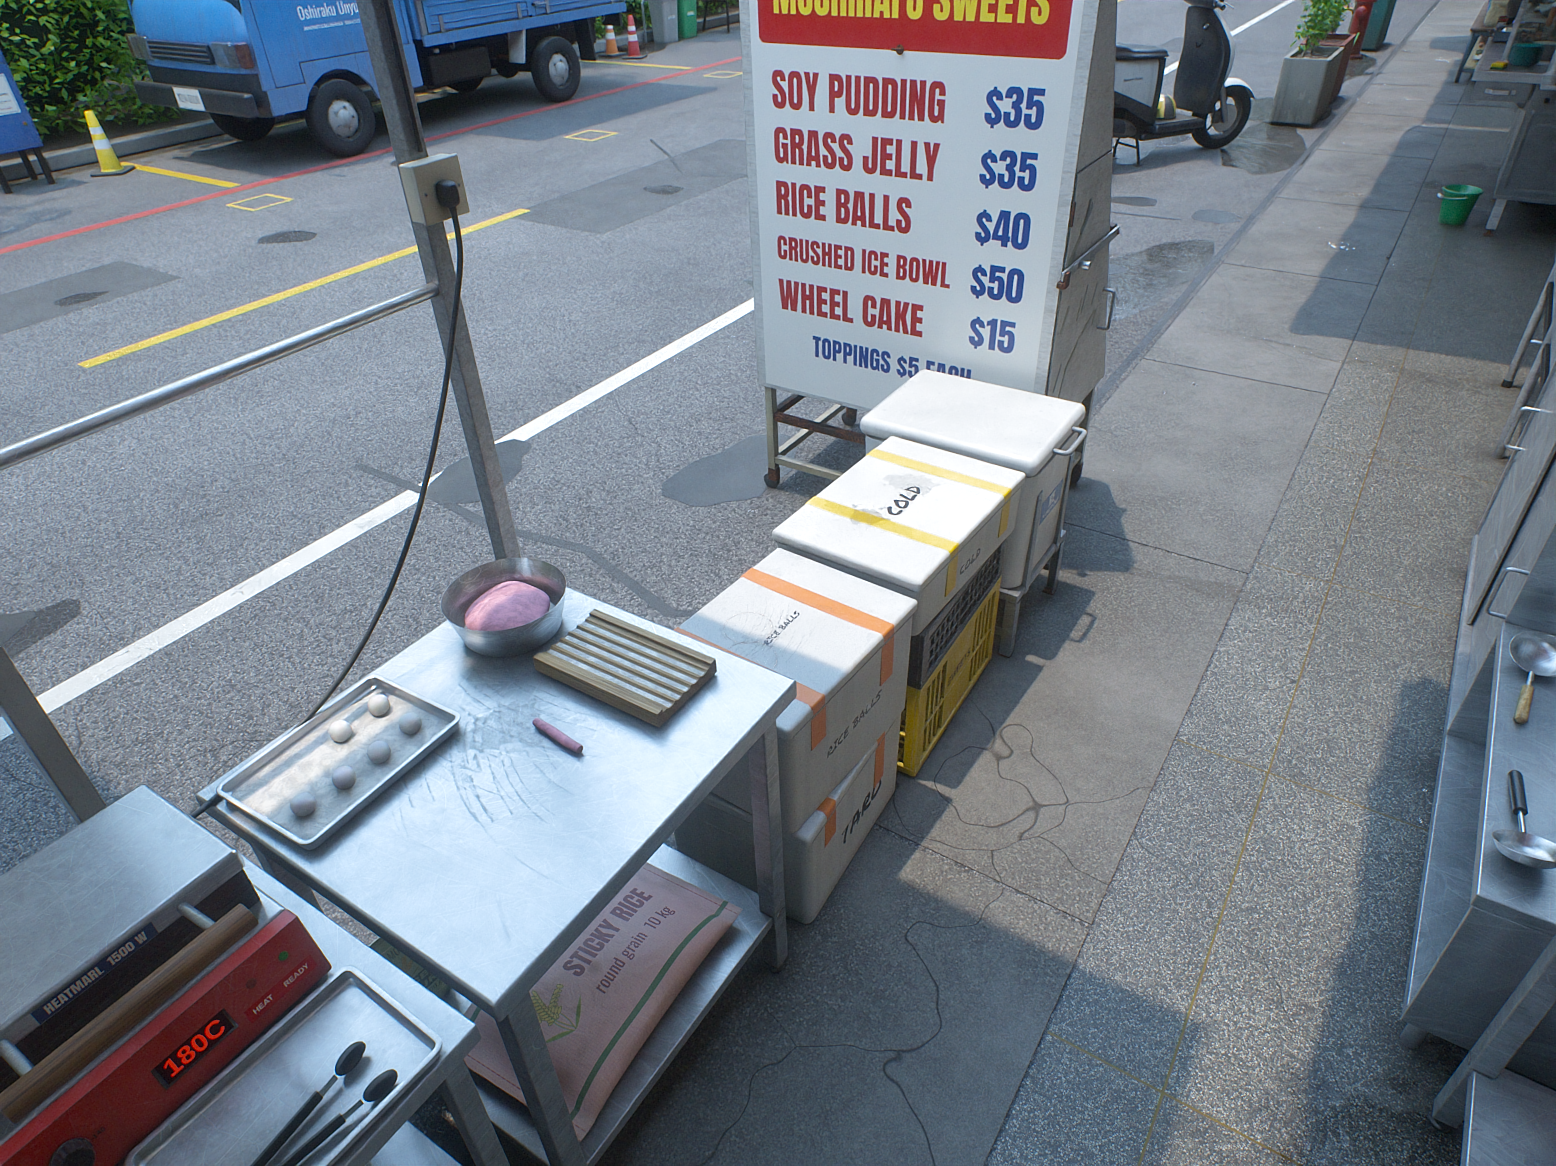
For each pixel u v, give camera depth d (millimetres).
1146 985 1959
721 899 1870
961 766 2450
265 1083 1062
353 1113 1033
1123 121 6844
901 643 2034
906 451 2499
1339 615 2885
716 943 1842
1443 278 5099
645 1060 1664
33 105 8466
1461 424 3811
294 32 7496
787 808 1871
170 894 1044
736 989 1981
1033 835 2270
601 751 1454
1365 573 3048
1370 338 4506
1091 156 2490
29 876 1069
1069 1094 1791
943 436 2528
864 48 2553
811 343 3133
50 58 8209
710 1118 1777
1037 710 2603
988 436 2517
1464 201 5705
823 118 2715
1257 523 3294
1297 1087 1788
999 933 2065
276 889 1271
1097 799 2350
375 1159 1620
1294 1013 1902
